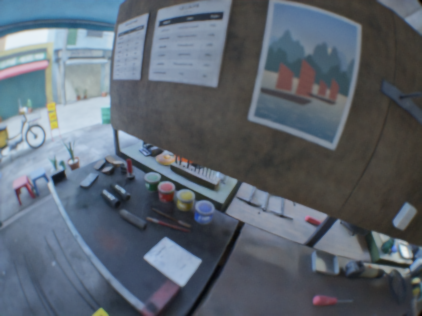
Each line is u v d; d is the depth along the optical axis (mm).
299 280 332
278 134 394
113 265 316
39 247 683
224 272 368
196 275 350
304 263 388
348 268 305
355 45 191
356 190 316
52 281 515
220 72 402
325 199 379
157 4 384
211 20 342
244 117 424
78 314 416
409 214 172
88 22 1623
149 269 339
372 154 265
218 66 396
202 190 698
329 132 319
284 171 421
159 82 516
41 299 314
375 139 247
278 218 654
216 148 506
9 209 731
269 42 308
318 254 411
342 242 500
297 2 216
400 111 171
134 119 655
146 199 585
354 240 498
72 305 452
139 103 604
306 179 394
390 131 210
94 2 1140
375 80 197
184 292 299
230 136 467
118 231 423
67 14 1066
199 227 510
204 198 681
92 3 1140
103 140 2821
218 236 486
